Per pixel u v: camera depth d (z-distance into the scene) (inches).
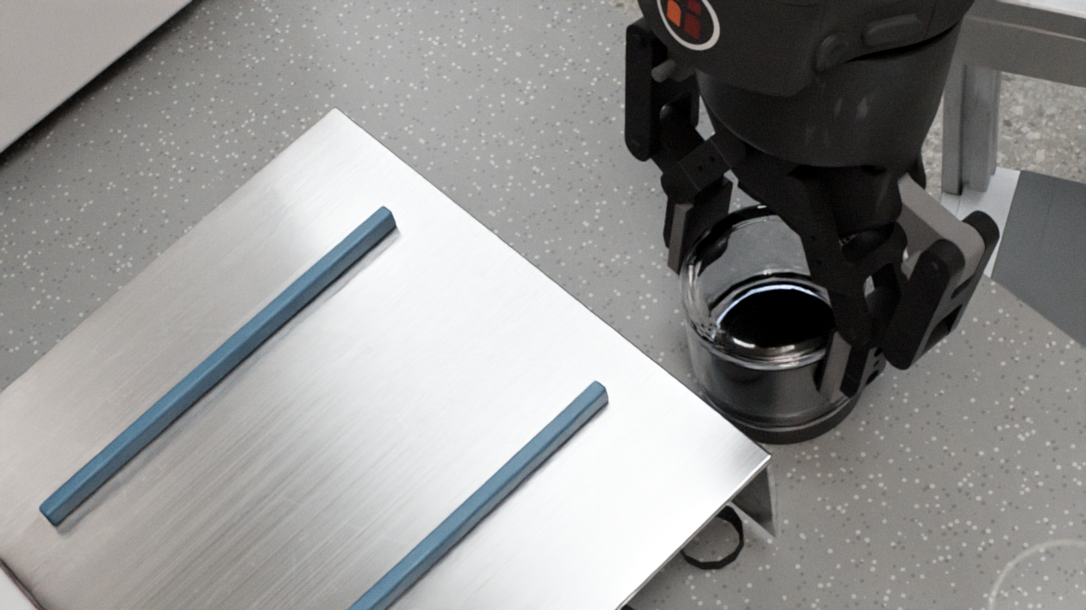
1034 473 26.21
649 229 29.30
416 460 24.63
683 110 25.58
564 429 24.19
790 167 23.15
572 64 31.20
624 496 23.90
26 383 26.22
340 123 27.70
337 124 27.70
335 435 25.01
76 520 24.96
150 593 24.23
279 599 23.91
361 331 25.78
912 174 22.43
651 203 29.54
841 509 26.40
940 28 20.05
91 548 24.70
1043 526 25.78
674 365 28.00
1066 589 25.26
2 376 29.79
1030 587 25.36
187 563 24.37
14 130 31.01
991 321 27.54
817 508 26.47
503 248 26.12
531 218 29.75
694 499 23.73
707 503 23.67
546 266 29.24
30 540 24.91
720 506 23.64
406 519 24.21
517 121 30.77
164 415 25.27
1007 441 26.52
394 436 24.86
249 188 27.35
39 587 24.52
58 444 25.61
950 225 22.14
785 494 26.66
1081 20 31.60
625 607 26.05
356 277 26.25
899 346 23.39
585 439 24.40
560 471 24.22
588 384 24.81
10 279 30.76
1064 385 26.82
